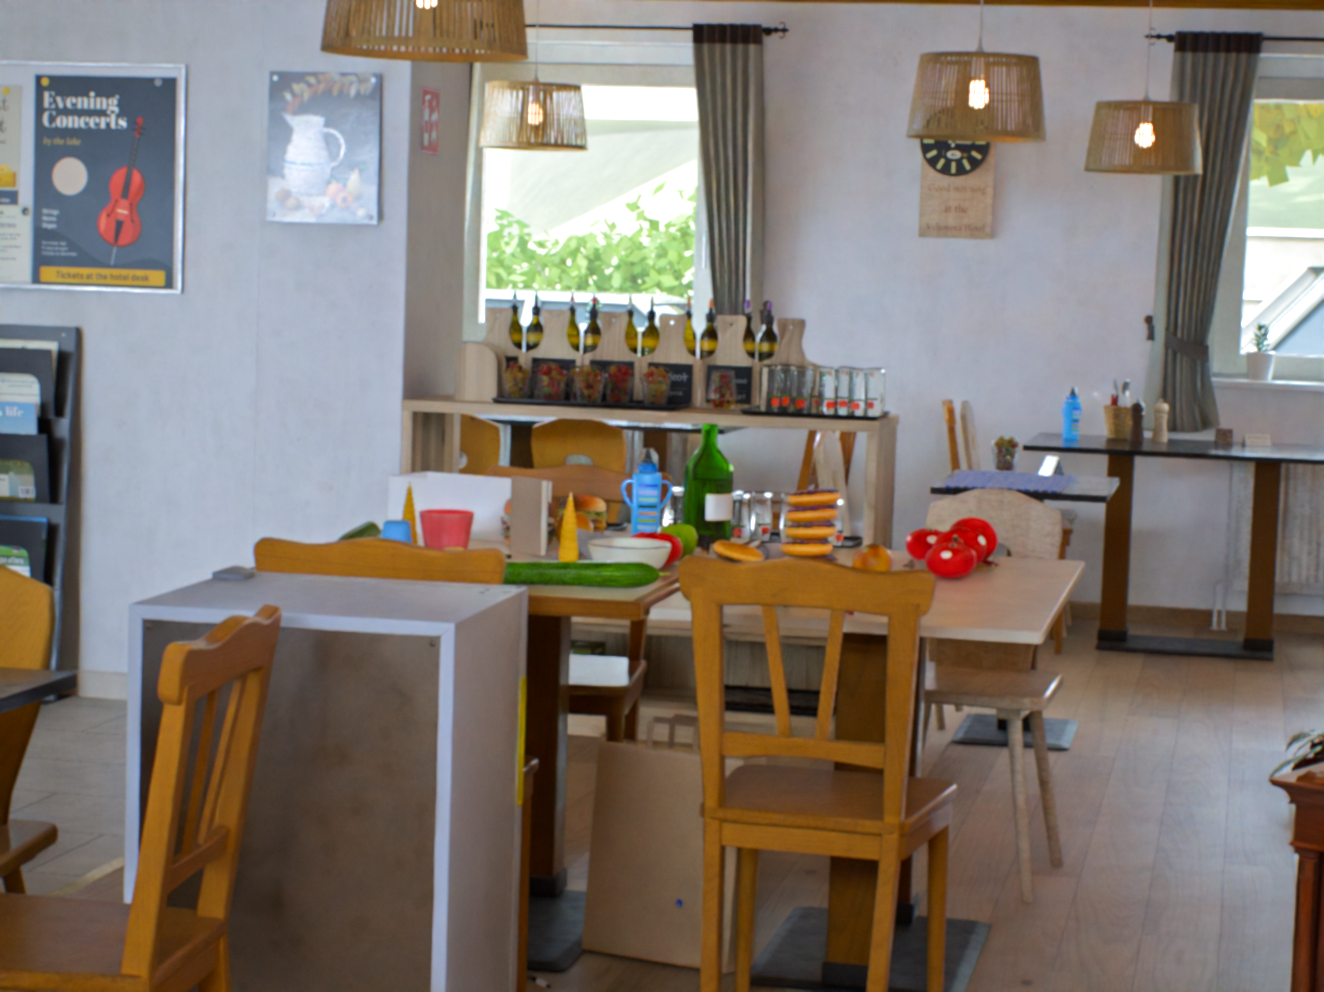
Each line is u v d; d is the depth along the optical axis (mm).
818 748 4524
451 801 3824
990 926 5666
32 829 4223
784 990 5145
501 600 4065
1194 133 10424
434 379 8137
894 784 4490
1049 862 6336
